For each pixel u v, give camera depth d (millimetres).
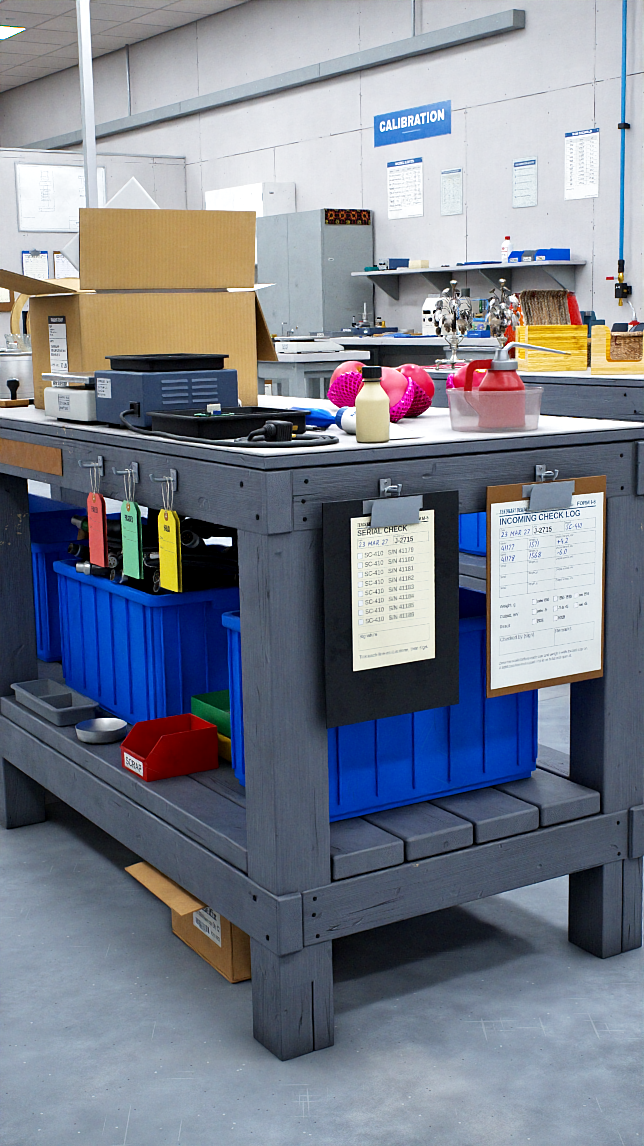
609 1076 2056
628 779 2400
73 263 2744
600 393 3975
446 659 2143
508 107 9390
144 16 12332
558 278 8978
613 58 8588
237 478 2036
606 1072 2067
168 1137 1925
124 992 2343
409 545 2079
